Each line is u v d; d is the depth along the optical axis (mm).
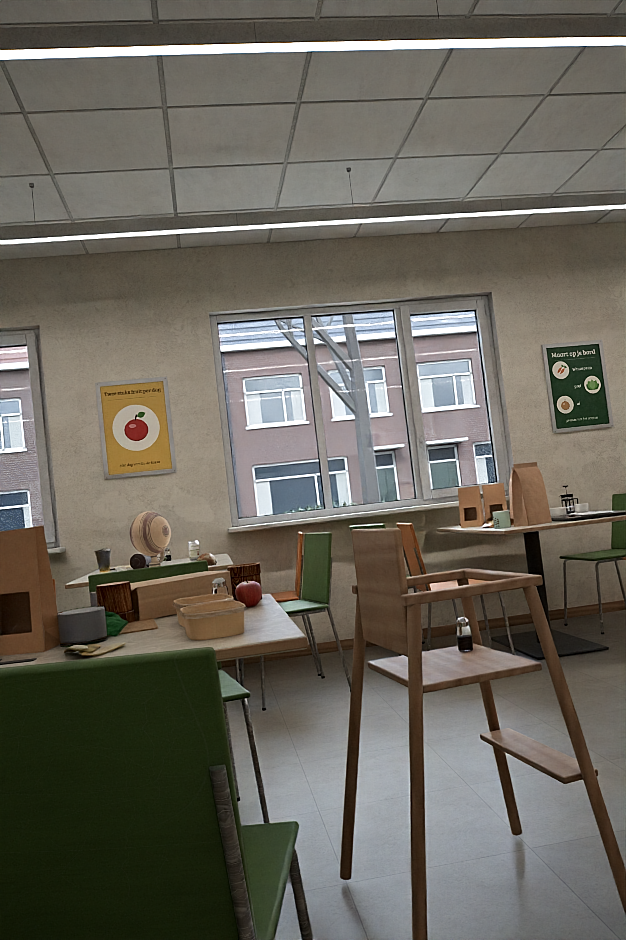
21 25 2747
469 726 3173
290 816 2446
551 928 1663
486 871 1948
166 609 1892
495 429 5471
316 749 3101
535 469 4270
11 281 5007
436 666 1809
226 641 1410
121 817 841
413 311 5440
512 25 2650
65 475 4978
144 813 839
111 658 825
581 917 1691
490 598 5333
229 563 3833
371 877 1986
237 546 5107
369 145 3988
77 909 857
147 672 819
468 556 5329
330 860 2109
